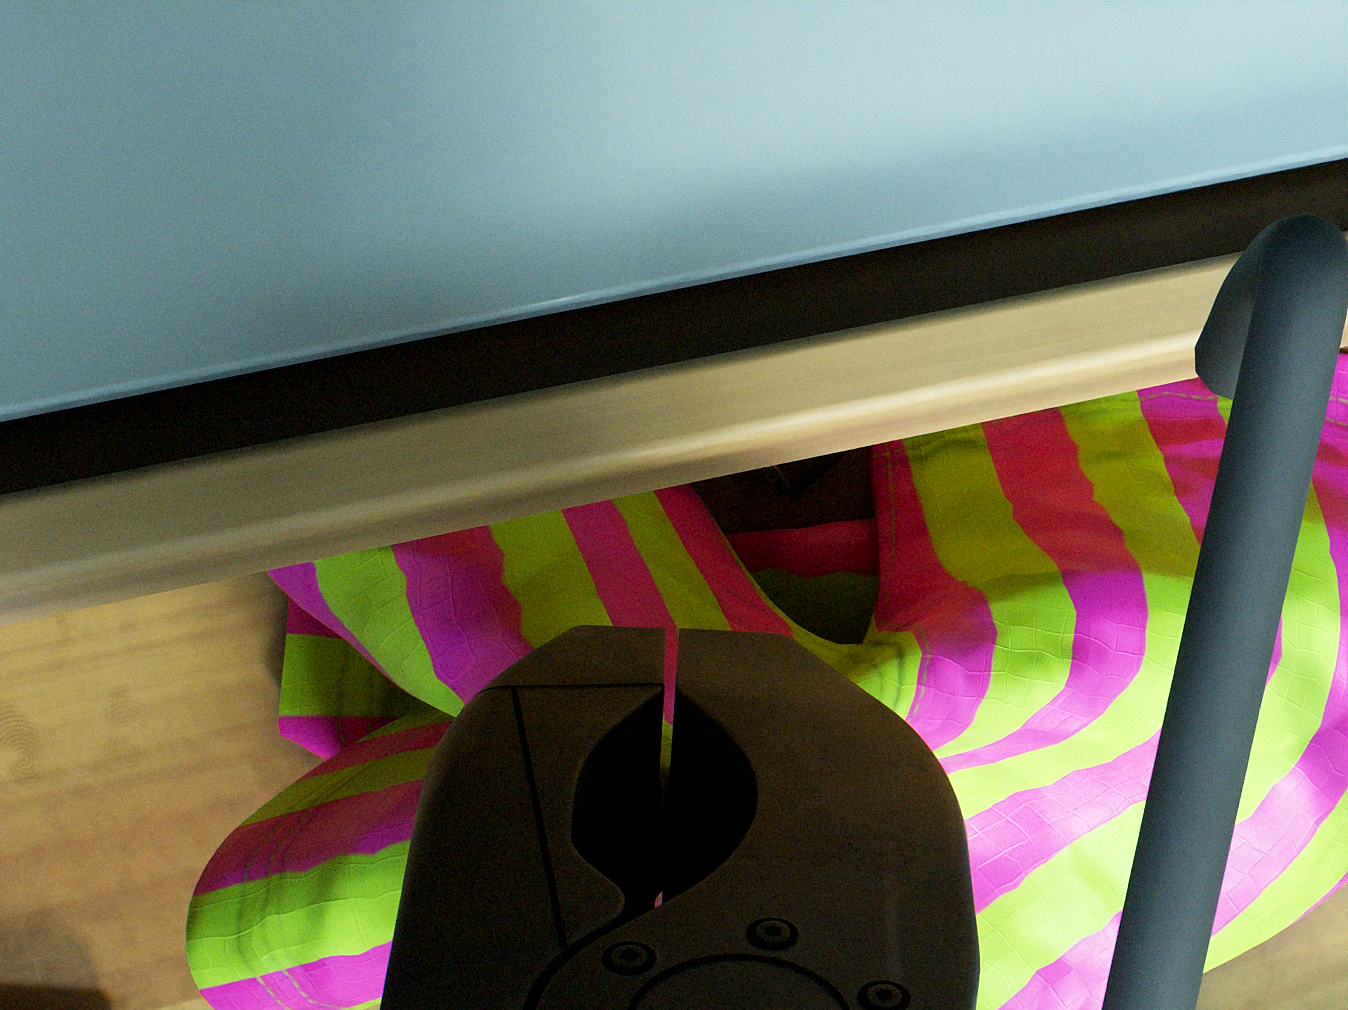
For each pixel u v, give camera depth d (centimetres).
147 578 30.3
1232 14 33.5
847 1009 29.8
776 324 32.7
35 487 30.5
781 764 33.9
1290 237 19.0
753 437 30.8
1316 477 54.4
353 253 30.7
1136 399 54.5
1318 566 52.4
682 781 36.1
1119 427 53.8
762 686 36.2
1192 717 19.0
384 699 50.7
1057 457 53.0
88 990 49.4
